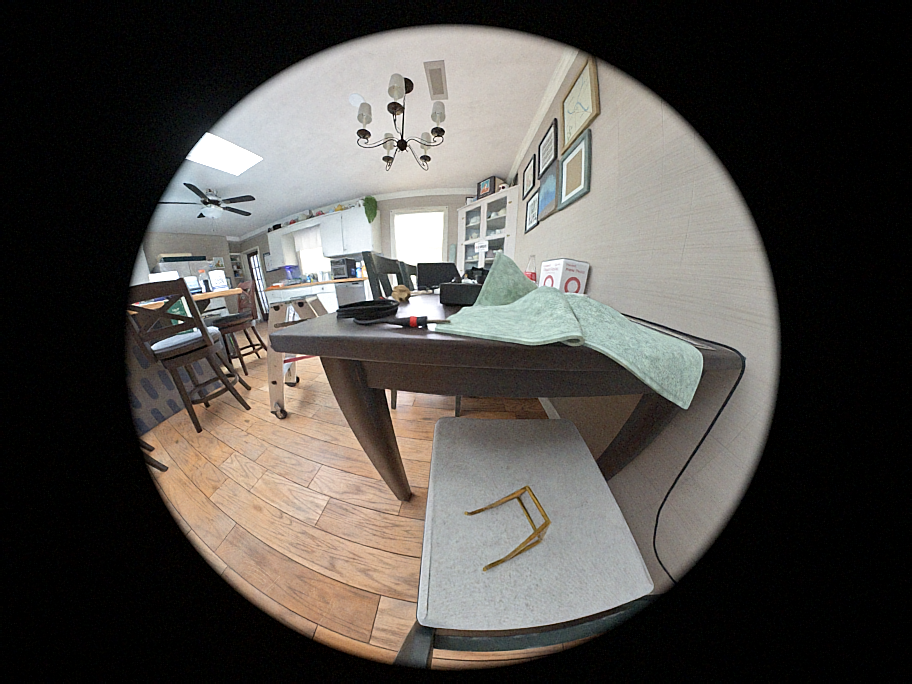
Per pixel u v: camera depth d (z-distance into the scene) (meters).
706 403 0.199
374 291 0.705
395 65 0.400
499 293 0.326
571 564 0.126
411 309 0.313
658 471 0.275
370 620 0.175
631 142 0.270
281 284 2.547
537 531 0.126
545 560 0.139
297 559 0.265
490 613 0.090
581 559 0.129
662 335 0.185
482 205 1.941
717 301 0.181
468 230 2.428
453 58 0.380
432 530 0.188
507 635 0.075
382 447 0.328
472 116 0.842
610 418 0.504
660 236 0.298
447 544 0.170
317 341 0.166
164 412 0.472
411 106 0.732
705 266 0.196
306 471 0.563
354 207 2.121
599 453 0.519
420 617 0.087
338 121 0.747
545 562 0.136
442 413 1.007
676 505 0.194
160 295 0.300
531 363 0.158
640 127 0.216
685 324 0.263
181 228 1.103
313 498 0.466
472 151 1.296
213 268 1.689
